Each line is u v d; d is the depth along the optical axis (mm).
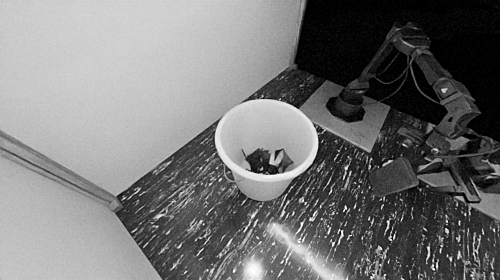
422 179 722
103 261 348
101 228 445
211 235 575
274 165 741
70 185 472
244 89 956
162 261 528
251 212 625
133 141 586
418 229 610
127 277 372
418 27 586
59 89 383
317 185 698
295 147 630
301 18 1003
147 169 697
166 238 565
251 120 633
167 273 510
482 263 554
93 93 434
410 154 811
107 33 399
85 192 514
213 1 561
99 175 553
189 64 607
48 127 400
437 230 610
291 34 1058
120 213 607
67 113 414
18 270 206
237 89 905
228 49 715
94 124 470
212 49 652
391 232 601
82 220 402
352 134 859
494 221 636
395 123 935
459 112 438
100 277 307
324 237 584
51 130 407
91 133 475
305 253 554
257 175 415
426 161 513
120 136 543
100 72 424
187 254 541
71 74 386
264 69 1015
